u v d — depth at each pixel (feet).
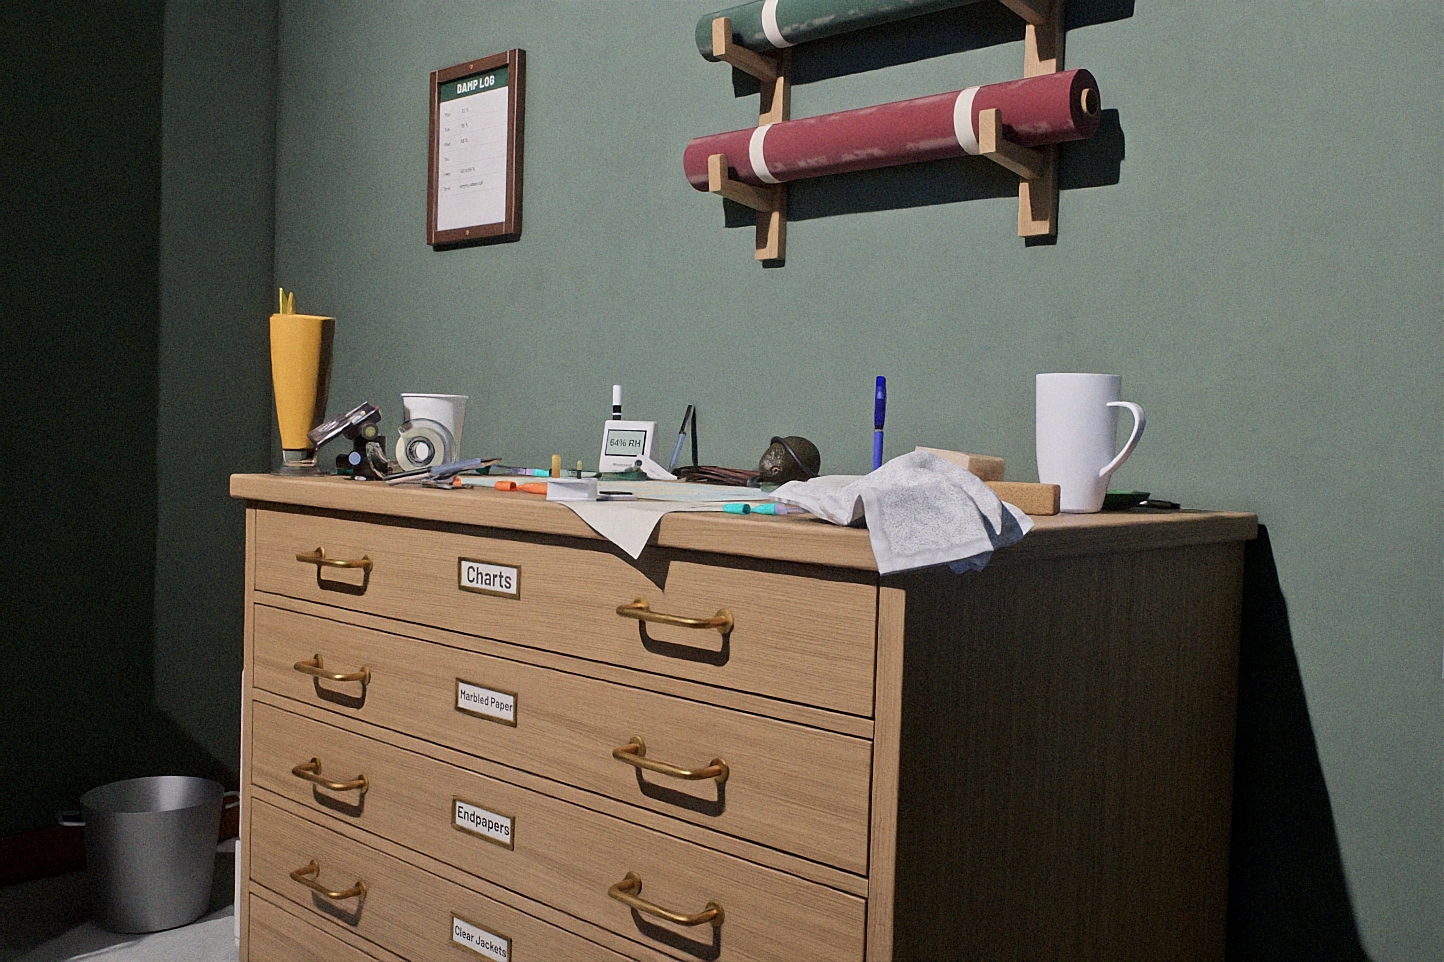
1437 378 4.396
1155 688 4.271
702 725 3.637
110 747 8.927
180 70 9.044
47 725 8.615
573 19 7.350
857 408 6.035
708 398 6.673
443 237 8.083
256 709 5.341
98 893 7.760
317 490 4.905
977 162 5.592
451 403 5.754
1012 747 3.598
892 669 3.200
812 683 3.370
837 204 6.102
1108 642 4.001
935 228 5.738
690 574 3.663
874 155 5.580
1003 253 5.511
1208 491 4.928
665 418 6.885
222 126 9.286
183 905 7.857
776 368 6.364
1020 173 5.282
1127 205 5.135
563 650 4.036
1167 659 4.329
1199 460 4.950
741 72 6.500
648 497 4.400
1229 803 4.801
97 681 8.840
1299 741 4.712
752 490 5.241
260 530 5.305
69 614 8.683
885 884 3.221
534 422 7.616
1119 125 5.155
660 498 4.357
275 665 5.233
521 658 4.175
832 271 6.126
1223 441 4.888
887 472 3.374
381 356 8.687
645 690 3.804
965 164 5.632
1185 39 4.971
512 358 7.749
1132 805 4.187
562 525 3.953
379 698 4.729
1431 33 4.399
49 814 8.654
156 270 8.992
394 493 4.559
